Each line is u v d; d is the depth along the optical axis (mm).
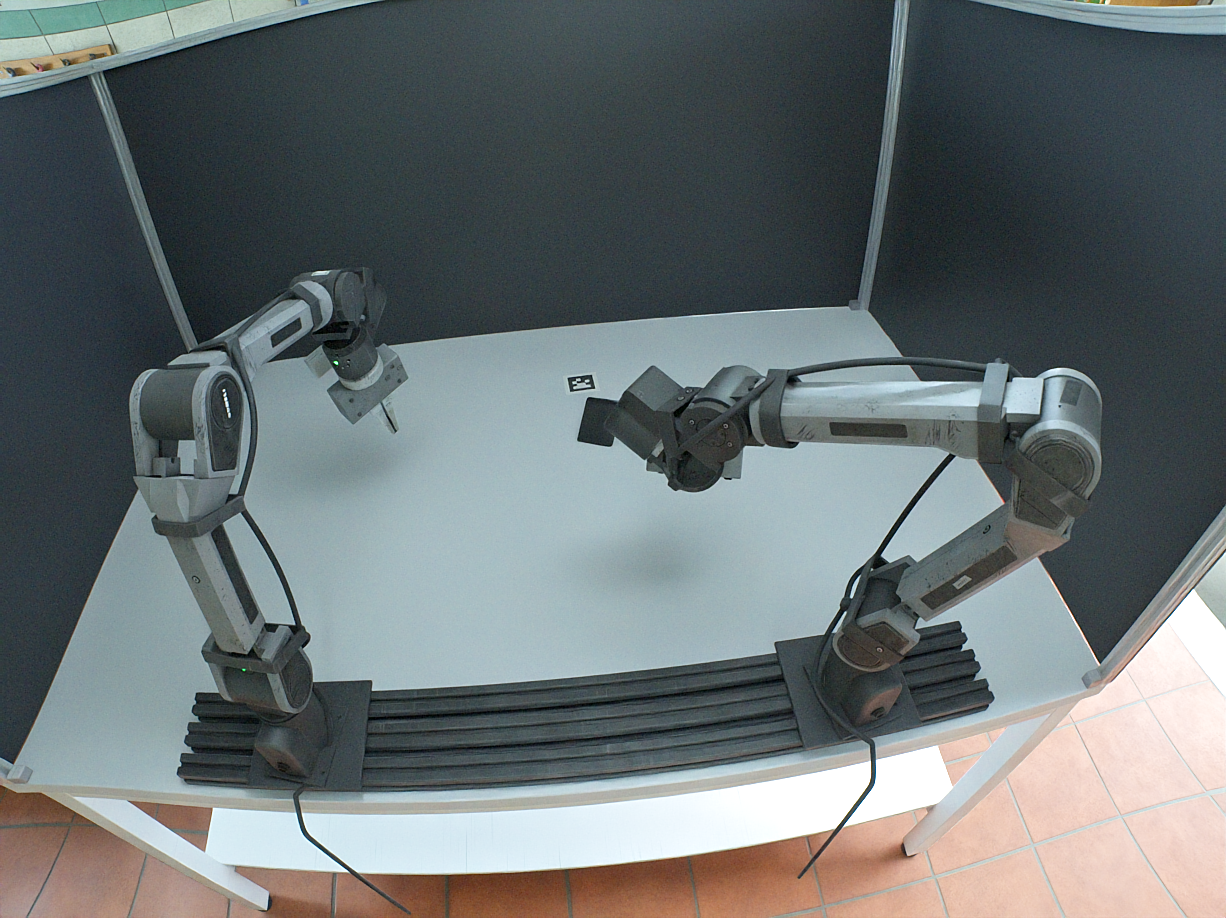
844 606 651
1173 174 534
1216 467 531
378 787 671
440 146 1101
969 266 969
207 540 499
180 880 1184
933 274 1086
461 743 695
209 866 986
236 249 1173
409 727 708
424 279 1270
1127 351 646
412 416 1176
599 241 1254
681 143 1138
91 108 899
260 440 1151
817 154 1163
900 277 1211
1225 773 1213
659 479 1028
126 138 983
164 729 724
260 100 993
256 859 1041
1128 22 533
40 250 802
